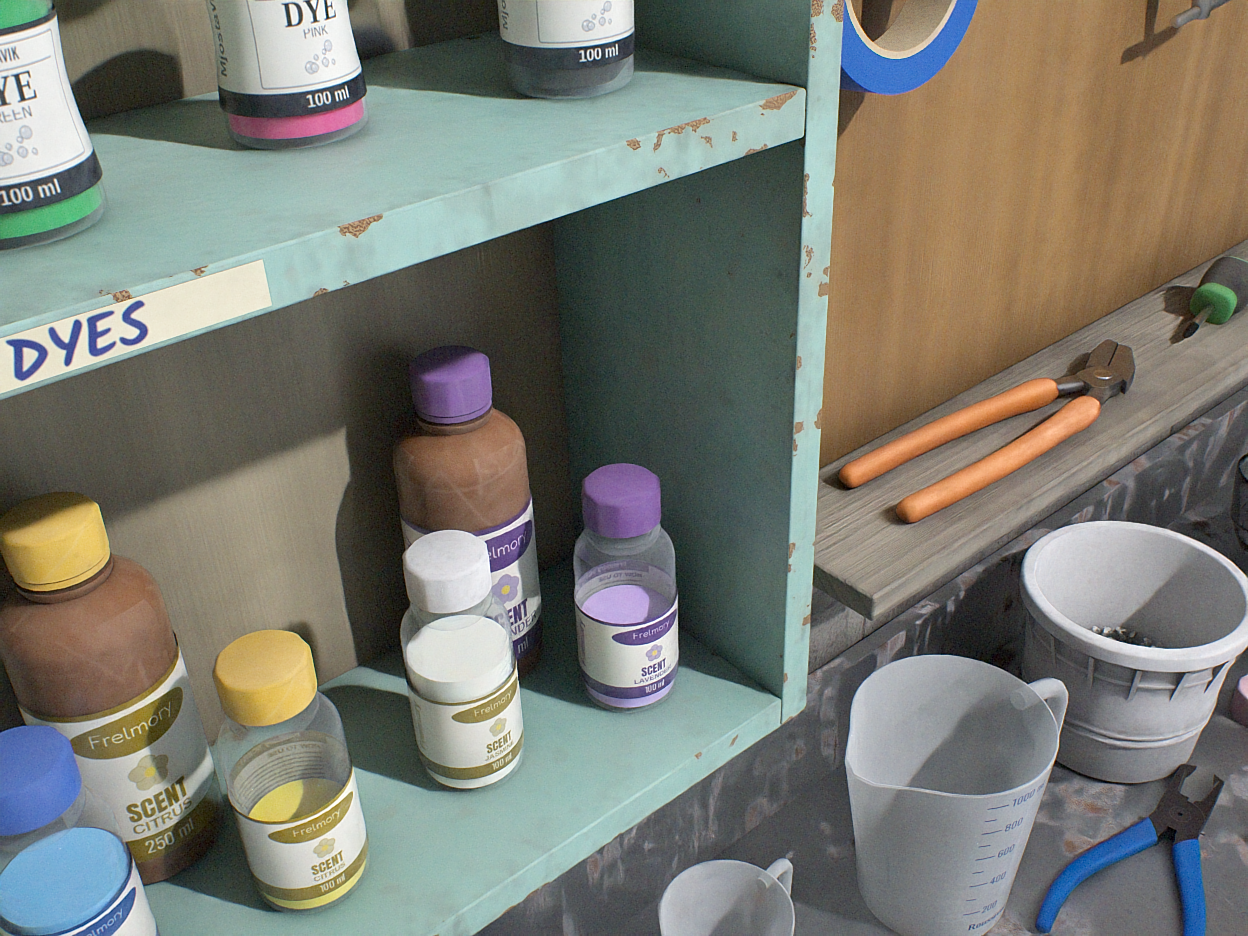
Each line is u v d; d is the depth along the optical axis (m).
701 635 0.565
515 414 0.565
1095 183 0.791
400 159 0.350
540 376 0.566
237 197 0.328
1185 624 0.885
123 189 0.337
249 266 0.295
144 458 0.455
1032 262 0.779
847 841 0.820
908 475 0.704
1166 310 0.870
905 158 0.654
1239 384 1.136
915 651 0.883
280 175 0.342
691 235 0.467
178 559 0.481
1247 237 0.973
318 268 0.308
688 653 0.561
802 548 0.498
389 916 0.446
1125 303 0.882
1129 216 0.836
